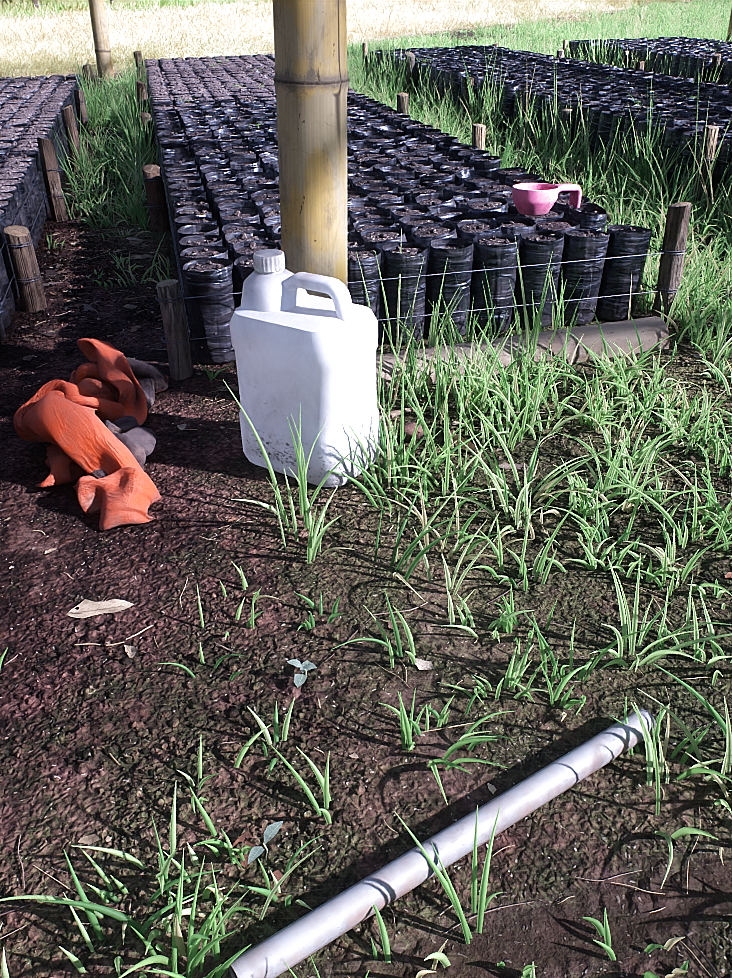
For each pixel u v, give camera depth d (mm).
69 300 1965
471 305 1695
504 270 1627
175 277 2105
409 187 2117
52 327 1810
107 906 669
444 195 1991
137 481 1134
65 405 1203
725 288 1926
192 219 1873
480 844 699
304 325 1111
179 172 2327
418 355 1511
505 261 1616
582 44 6203
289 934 620
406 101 3301
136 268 2167
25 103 3774
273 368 1161
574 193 1846
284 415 1188
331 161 1257
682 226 1636
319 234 1299
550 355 1562
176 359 1539
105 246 2363
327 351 1100
